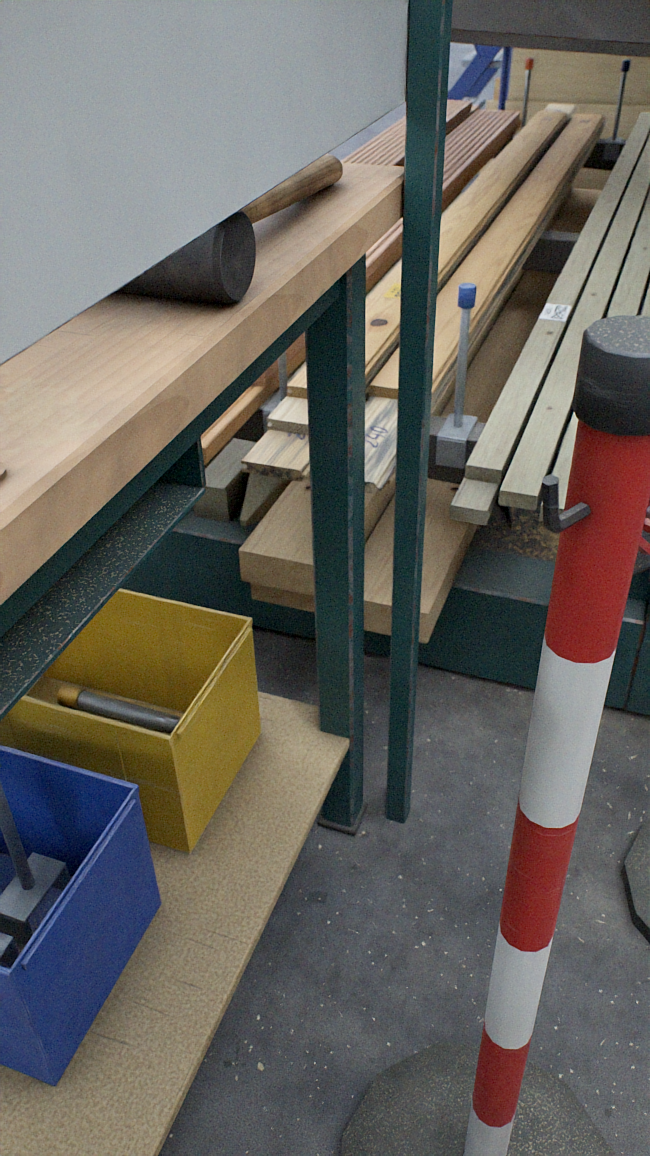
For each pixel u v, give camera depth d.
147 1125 0.864
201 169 0.499
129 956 0.991
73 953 0.870
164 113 0.455
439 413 1.874
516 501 1.183
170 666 1.239
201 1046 0.921
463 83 3.984
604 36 1.037
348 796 1.318
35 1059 0.867
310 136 0.629
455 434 1.388
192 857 1.099
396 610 1.140
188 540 1.662
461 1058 1.062
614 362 0.408
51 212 0.389
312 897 1.279
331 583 1.099
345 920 1.250
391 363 1.477
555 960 1.198
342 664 1.170
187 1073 0.900
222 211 0.531
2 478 0.425
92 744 1.039
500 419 1.336
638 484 0.446
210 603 1.735
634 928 1.232
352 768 1.284
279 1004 1.159
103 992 0.948
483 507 1.190
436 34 0.768
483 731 1.521
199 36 0.472
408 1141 0.977
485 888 1.285
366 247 0.789
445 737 1.512
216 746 1.110
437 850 1.337
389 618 1.393
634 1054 1.102
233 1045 1.119
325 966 1.198
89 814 0.986
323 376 0.942
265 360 0.746
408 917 1.251
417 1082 1.034
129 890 0.959
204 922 1.030
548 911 0.655
